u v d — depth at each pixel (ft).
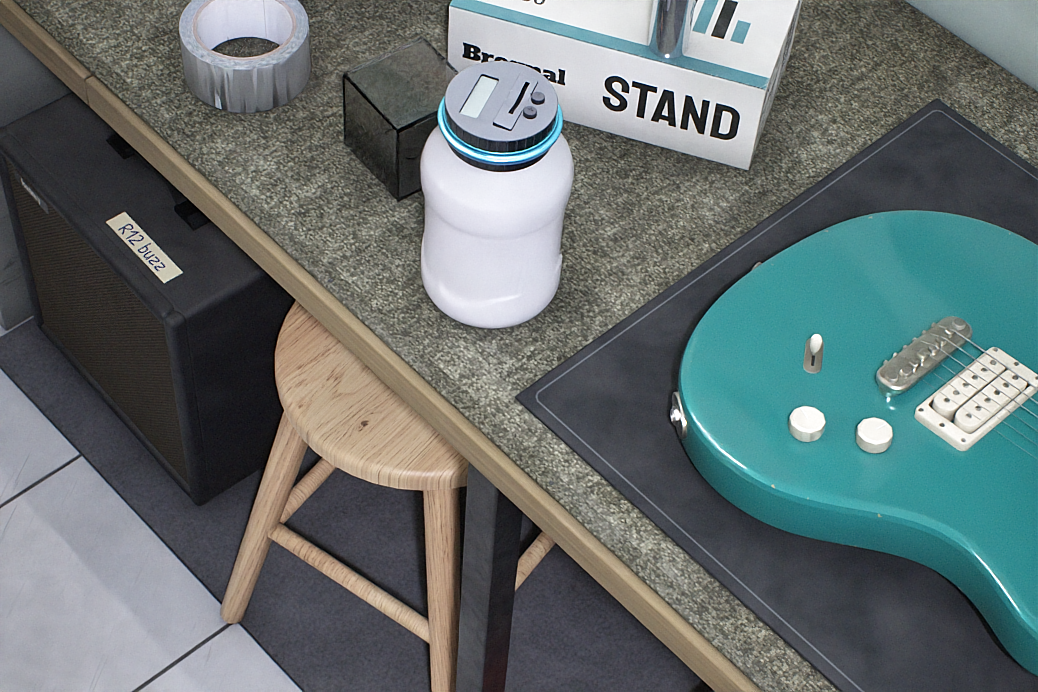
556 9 4.885
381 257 4.728
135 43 5.148
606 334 4.603
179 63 5.110
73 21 5.187
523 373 4.530
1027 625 3.891
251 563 6.718
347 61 5.150
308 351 5.972
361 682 6.916
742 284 4.530
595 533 4.266
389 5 5.296
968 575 4.045
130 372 7.104
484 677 5.635
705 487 4.343
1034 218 4.916
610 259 4.766
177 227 6.644
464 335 4.591
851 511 4.092
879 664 4.085
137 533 7.272
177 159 4.914
